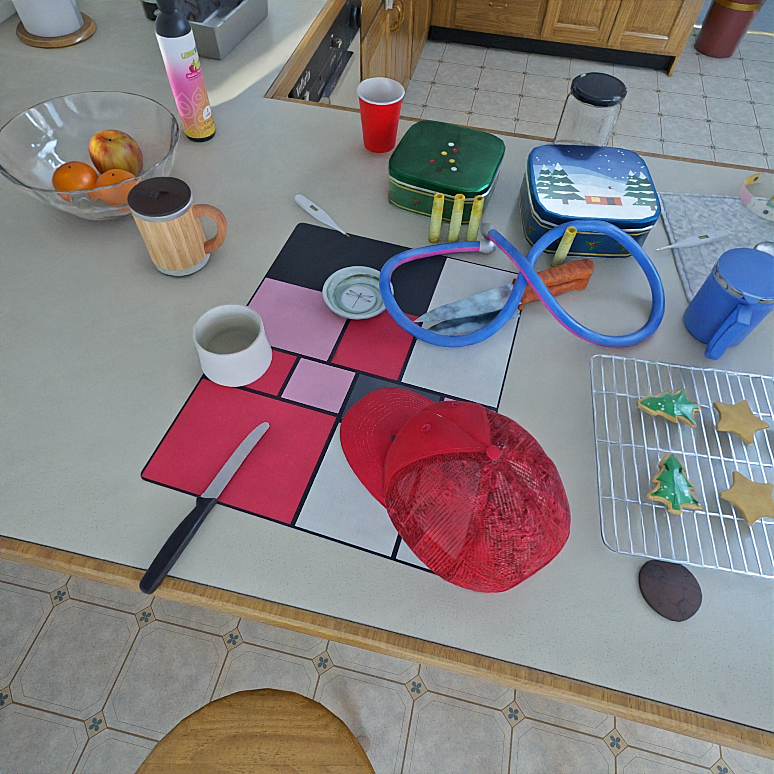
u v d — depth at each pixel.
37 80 1.069
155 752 0.713
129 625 1.376
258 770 0.705
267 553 0.571
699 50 3.140
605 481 0.628
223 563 0.564
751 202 0.895
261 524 0.588
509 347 0.733
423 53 3.070
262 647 1.355
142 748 1.236
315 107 1.051
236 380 0.662
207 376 0.673
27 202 0.870
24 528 0.579
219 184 0.911
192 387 0.684
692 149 2.614
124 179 0.817
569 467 0.637
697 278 0.812
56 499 0.598
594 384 0.704
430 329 0.736
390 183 0.865
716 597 0.560
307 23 1.241
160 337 0.727
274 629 1.379
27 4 1.093
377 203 0.896
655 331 0.758
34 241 0.821
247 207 0.881
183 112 0.932
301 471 0.623
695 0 2.691
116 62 1.118
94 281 0.780
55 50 1.135
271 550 0.572
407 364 0.713
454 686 1.320
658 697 0.508
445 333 0.734
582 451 0.649
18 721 1.260
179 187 0.731
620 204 0.799
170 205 0.710
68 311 0.747
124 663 1.329
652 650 0.530
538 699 1.310
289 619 0.535
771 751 0.490
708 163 0.981
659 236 0.869
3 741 1.239
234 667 1.329
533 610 0.547
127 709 1.277
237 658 1.340
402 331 0.744
